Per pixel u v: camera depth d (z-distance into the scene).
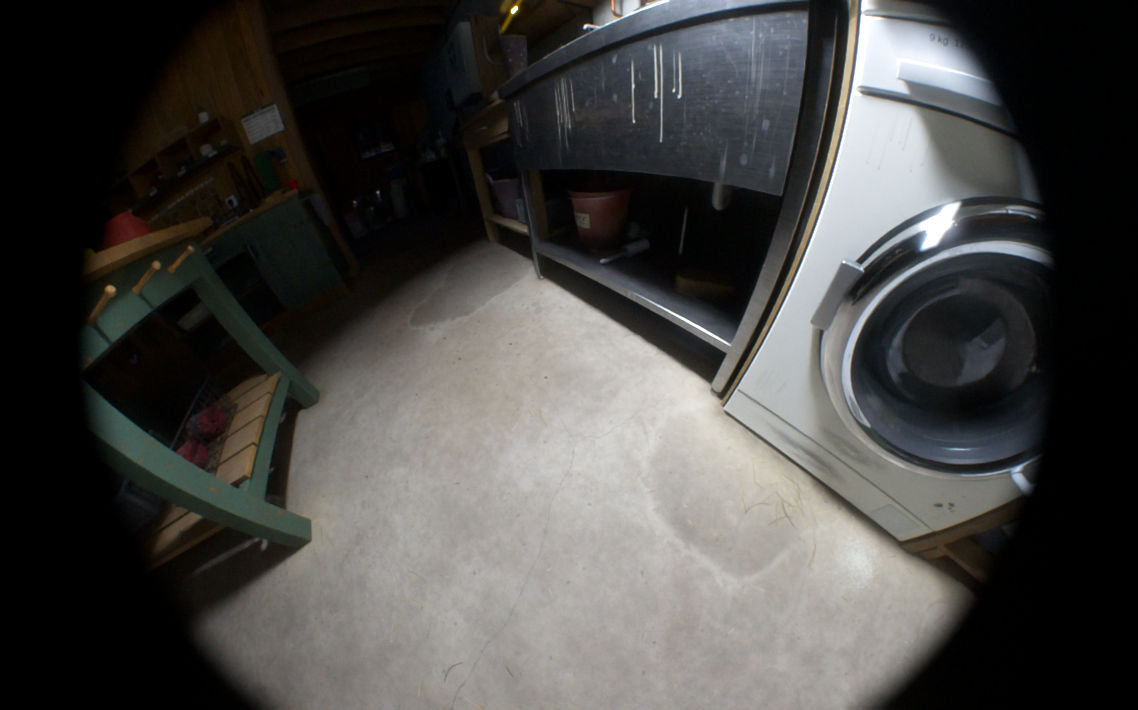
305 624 0.226
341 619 0.262
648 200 1.166
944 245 0.114
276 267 1.127
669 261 0.899
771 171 0.295
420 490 0.525
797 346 0.372
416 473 0.561
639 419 0.639
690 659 0.227
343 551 0.383
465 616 0.315
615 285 0.808
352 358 0.962
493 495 0.517
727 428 0.575
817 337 0.332
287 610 0.234
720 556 0.359
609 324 0.956
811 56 0.162
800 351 0.369
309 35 0.938
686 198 0.993
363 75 1.859
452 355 0.912
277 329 1.300
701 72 0.284
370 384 0.827
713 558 0.359
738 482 0.466
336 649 0.208
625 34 0.321
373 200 3.661
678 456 0.544
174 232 0.218
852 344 0.257
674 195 1.034
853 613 0.179
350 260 1.805
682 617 0.288
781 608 0.248
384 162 3.747
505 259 1.568
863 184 0.189
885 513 0.257
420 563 0.390
